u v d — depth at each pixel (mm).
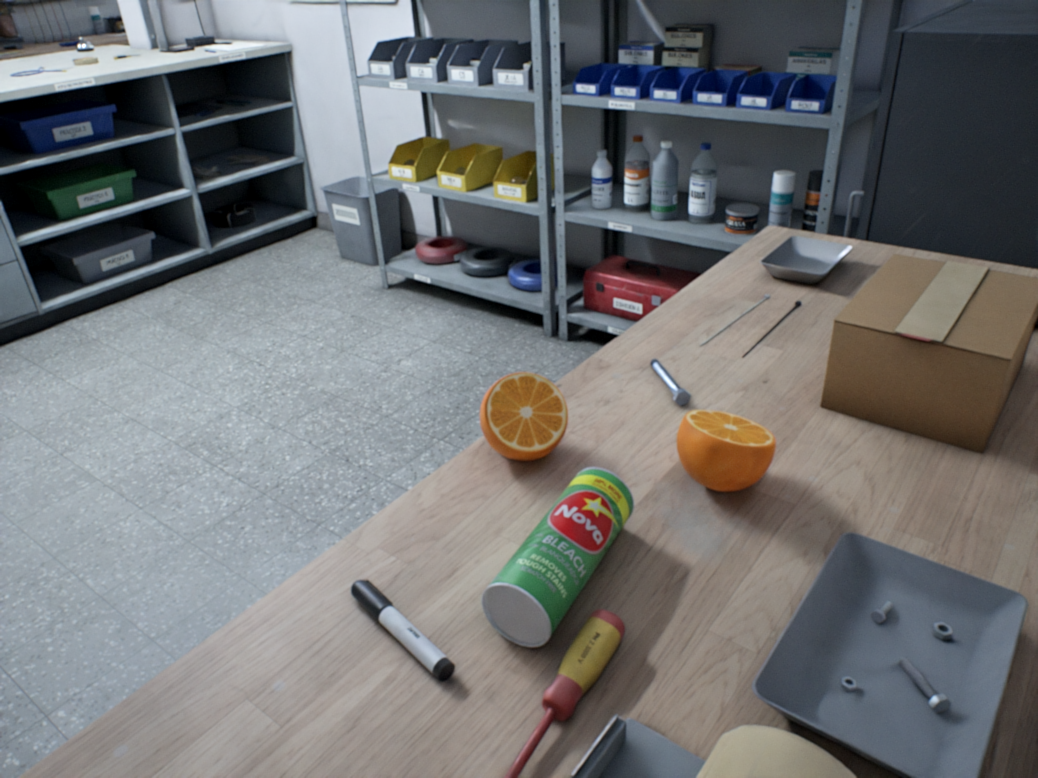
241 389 2875
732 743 456
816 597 666
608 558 752
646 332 1160
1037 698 596
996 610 655
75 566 2090
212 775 577
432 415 2650
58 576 2060
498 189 2975
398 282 3681
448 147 3351
